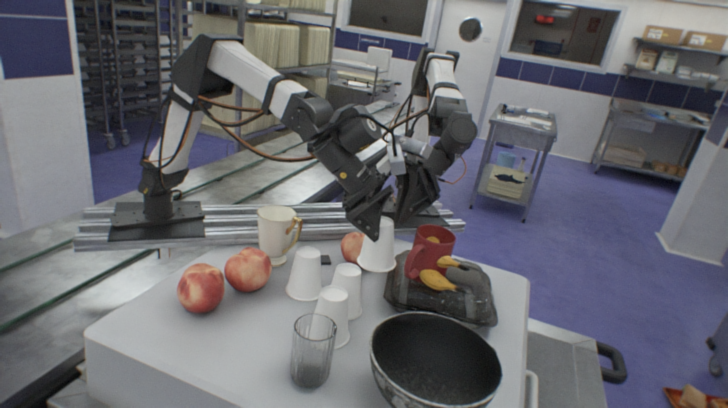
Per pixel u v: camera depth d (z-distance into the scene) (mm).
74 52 2773
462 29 8471
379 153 2633
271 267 910
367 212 821
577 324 2860
